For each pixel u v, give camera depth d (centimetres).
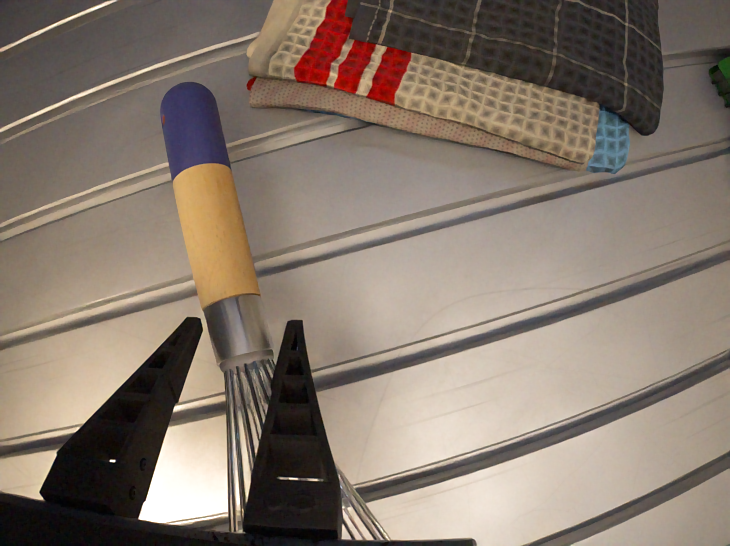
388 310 23.7
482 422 23.2
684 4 26.0
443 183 24.4
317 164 24.3
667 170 24.7
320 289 23.7
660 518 22.7
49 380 22.9
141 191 24.1
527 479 22.9
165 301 23.7
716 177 24.8
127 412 13.0
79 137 24.3
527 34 21.7
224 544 9.0
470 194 24.3
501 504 22.8
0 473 22.3
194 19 25.1
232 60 24.9
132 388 13.4
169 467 22.7
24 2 25.3
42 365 23.0
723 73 24.3
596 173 25.8
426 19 21.7
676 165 24.9
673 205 24.5
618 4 22.5
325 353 23.4
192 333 15.7
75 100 24.8
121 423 11.9
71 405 22.8
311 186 24.2
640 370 23.6
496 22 21.9
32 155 24.2
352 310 23.6
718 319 23.9
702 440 23.2
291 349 15.1
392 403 23.2
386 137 24.6
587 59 21.7
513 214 24.3
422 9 21.9
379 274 23.8
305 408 12.8
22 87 24.6
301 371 14.9
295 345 15.8
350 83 21.6
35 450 22.6
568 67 21.4
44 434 23.8
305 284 23.7
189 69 26.1
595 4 22.3
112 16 25.1
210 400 24.2
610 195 24.5
